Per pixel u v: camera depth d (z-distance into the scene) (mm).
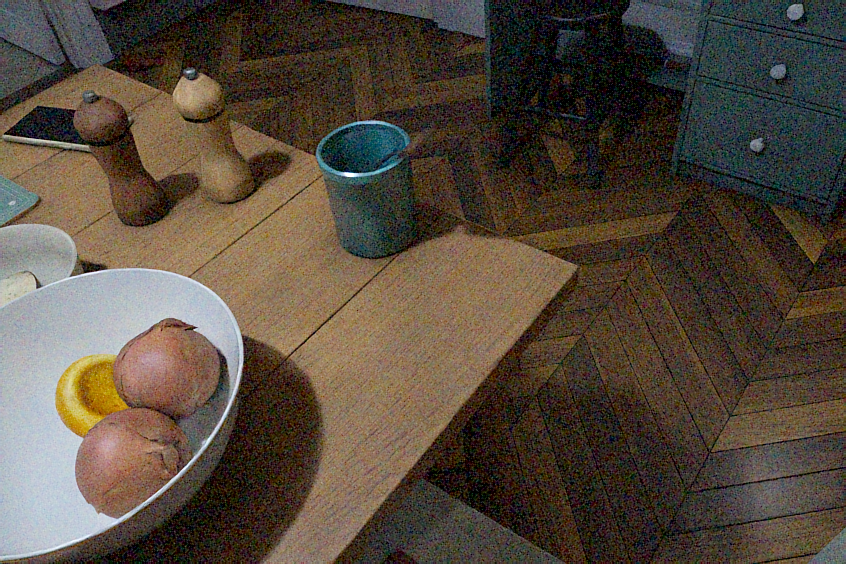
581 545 1258
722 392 1450
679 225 1804
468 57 2500
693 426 1402
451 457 1401
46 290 581
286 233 759
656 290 1658
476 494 913
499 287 675
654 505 1297
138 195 767
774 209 1813
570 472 1356
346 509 531
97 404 546
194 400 532
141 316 603
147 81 2583
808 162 1686
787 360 1491
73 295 590
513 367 752
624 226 1820
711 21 1627
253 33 2777
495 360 614
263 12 2900
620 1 1706
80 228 797
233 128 914
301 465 560
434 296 674
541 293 664
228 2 2996
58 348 597
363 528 521
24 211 821
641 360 1523
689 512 1283
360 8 2847
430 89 2376
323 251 734
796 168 1713
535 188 1962
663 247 1754
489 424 802
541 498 1325
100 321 603
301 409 597
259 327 667
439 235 735
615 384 1486
